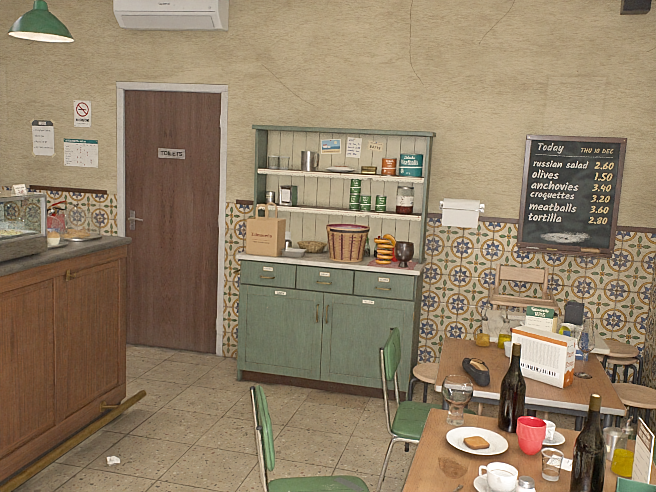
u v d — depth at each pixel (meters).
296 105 4.695
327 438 3.790
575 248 4.333
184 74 4.871
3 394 2.961
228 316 5.055
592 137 4.216
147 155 5.053
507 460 2.013
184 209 5.039
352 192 4.547
